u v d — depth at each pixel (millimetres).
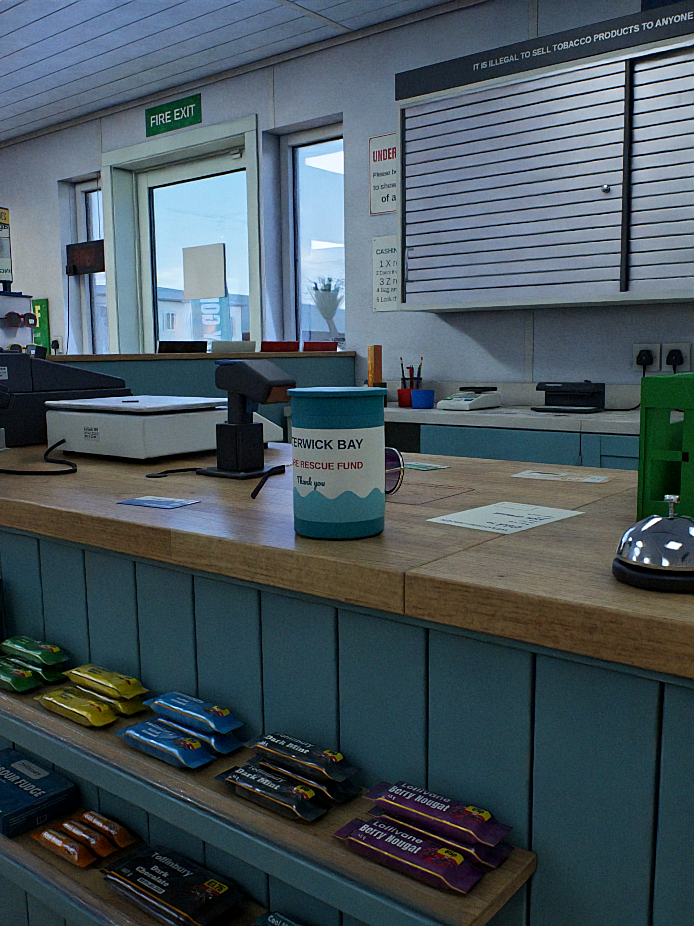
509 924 692
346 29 3243
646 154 2451
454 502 991
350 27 3231
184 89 3882
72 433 1455
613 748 617
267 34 3292
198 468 1266
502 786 681
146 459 1367
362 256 3378
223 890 874
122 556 942
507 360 3033
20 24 3145
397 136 2928
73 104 4175
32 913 1203
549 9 2785
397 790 704
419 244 2934
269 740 790
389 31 3179
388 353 3354
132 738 846
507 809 680
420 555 735
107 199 4323
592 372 2841
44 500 1036
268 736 798
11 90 3932
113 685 930
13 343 2462
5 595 1142
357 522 796
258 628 839
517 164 2674
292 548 767
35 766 1120
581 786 637
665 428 868
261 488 1109
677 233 2420
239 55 3523
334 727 789
